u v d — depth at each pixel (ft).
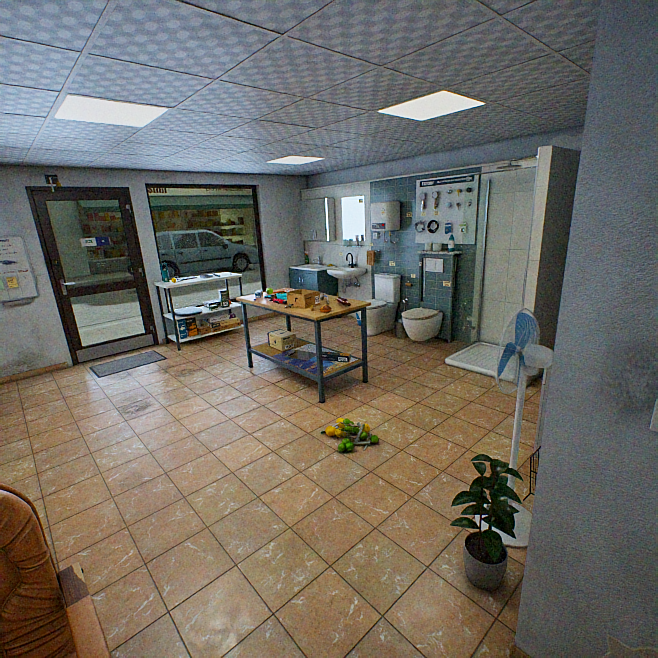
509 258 13.754
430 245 15.645
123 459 9.152
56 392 13.150
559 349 3.475
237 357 15.603
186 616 5.412
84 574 6.157
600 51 2.785
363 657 4.796
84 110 7.615
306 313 10.893
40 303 14.551
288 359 12.851
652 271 2.855
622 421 3.232
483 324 15.110
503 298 14.261
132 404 11.961
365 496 7.532
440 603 5.405
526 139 12.917
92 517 7.364
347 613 5.337
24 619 3.468
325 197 20.178
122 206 15.790
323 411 10.906
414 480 7.907
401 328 16.753
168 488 8.061
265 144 12.067
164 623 5.333
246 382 13.139
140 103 7.371
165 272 16.781
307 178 21.665
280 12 4.402
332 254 20.809
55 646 3.587
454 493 7.486
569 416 3.546
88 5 4.060
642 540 3.329
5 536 3.430
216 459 8.960
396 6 4.409
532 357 5.542
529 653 4.515
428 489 7.630
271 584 5.820
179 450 9.395
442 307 15.630
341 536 6.623
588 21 5.018
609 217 2.973
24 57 5.192
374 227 16.943
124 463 9.004
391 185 16.853
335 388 12.320
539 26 5.083
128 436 10.146
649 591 3.382
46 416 11.482
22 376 14.575
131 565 6.275
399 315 18.251
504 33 5.240
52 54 5.147
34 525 3.589
